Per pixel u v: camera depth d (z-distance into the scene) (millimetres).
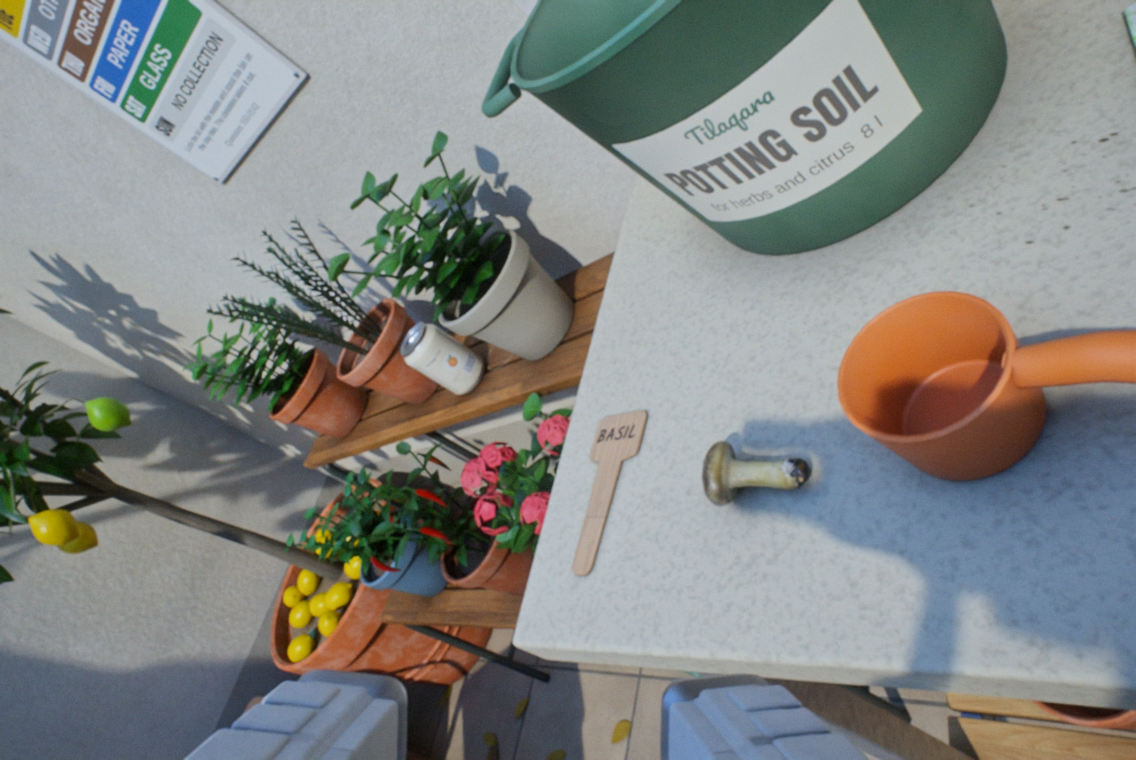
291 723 103
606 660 433
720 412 446
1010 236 361
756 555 370
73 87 970
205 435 1951
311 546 1221
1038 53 413
